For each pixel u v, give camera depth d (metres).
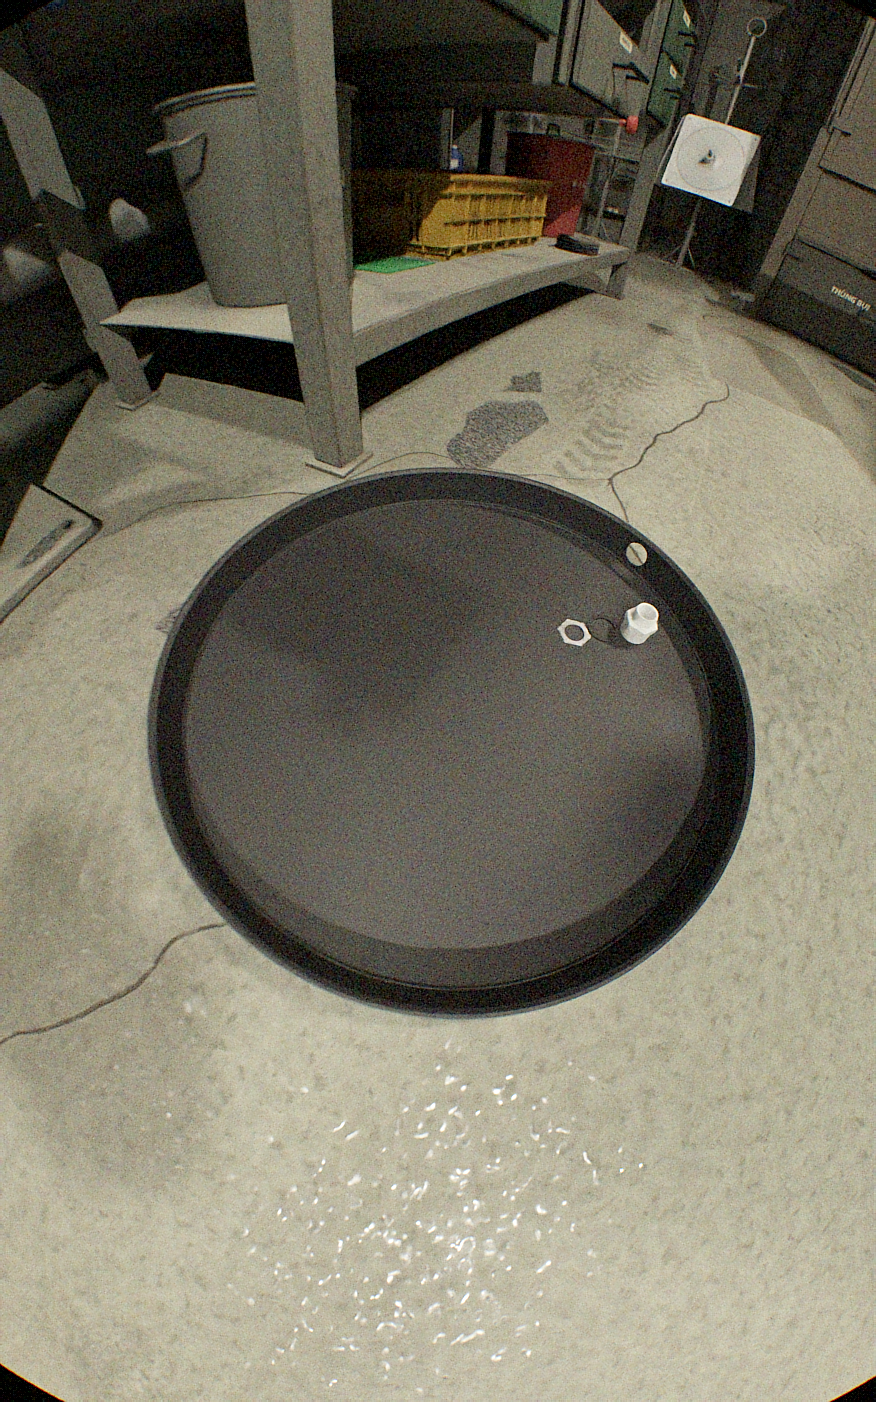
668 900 0.308
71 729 0.358
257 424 0.603
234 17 0.180
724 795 0.343
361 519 0.493
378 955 0.292
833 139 0.651
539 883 0.322
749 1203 0.200
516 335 0.838
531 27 0.255
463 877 0.322
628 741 0.382
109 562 0.458
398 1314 0.164
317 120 0.202
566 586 0.462
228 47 0.254
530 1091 0.254
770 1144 0.223
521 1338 0.154
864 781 0.379
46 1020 0.240
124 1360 0.110
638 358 0.839
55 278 0.434
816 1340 0.122
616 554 0.486
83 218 0.360
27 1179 0.174
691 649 0.434
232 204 0.338
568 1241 0.196
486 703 0.391
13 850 0.299
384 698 0.388
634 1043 0.270
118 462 0.558
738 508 0.576
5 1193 0.162
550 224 0.867
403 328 0.471
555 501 0.485
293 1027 0.267
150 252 0.581
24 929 0.270
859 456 0.764
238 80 0.426
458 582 0.455
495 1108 0.247
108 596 0.433
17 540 0.447
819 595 0.500
